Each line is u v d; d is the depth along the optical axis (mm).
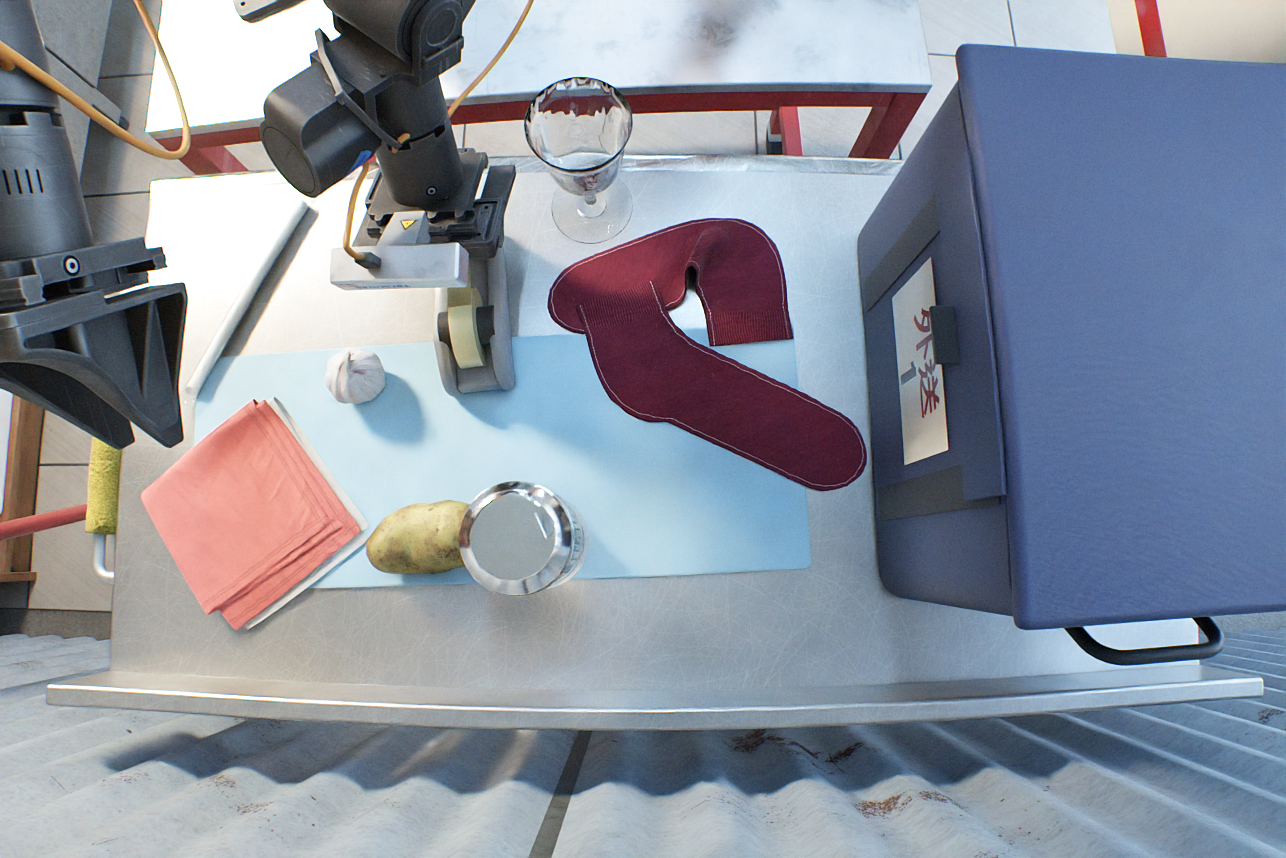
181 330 343
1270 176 425
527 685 651
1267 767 551
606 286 695
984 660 656
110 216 1546
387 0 403
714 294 695
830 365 690
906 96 757
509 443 676
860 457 676
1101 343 410
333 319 693
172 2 746
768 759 683
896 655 656
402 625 657
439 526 620
